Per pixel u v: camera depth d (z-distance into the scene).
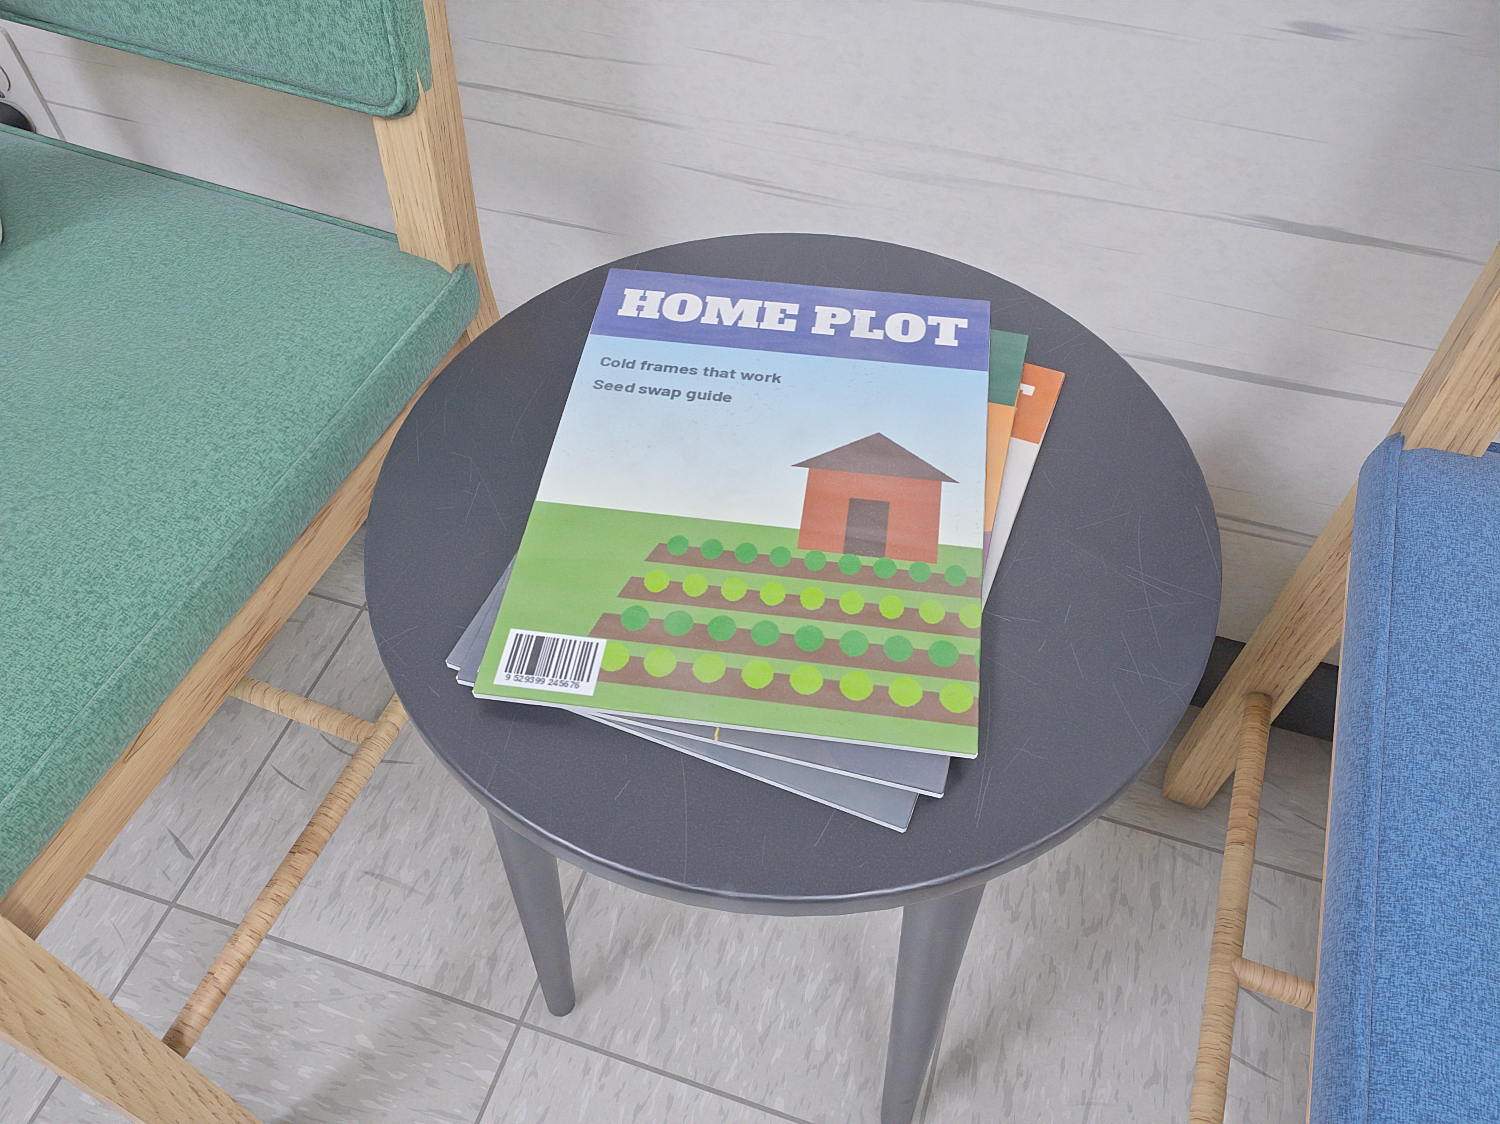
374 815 1.010
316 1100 0.876
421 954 0.939
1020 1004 0.913
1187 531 0.551
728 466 0.557
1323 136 0.651
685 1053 0.893
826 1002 0.914
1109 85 0.665
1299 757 1.037
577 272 0.904
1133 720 0.491
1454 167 0.642
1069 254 0.756
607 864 0.456
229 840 0.998
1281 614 0.772
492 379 0.614
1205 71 0.643
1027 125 0.698
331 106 0.855
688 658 0.493
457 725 0.492
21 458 0.594
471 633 0.513
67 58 0.903
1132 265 0.748
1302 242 0.701
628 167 0.812
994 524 0.548
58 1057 0.581
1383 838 0.487
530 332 0.636
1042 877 0.973
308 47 0.615
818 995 0.917
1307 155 0.661
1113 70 0.658
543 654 0.495
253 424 0.616
